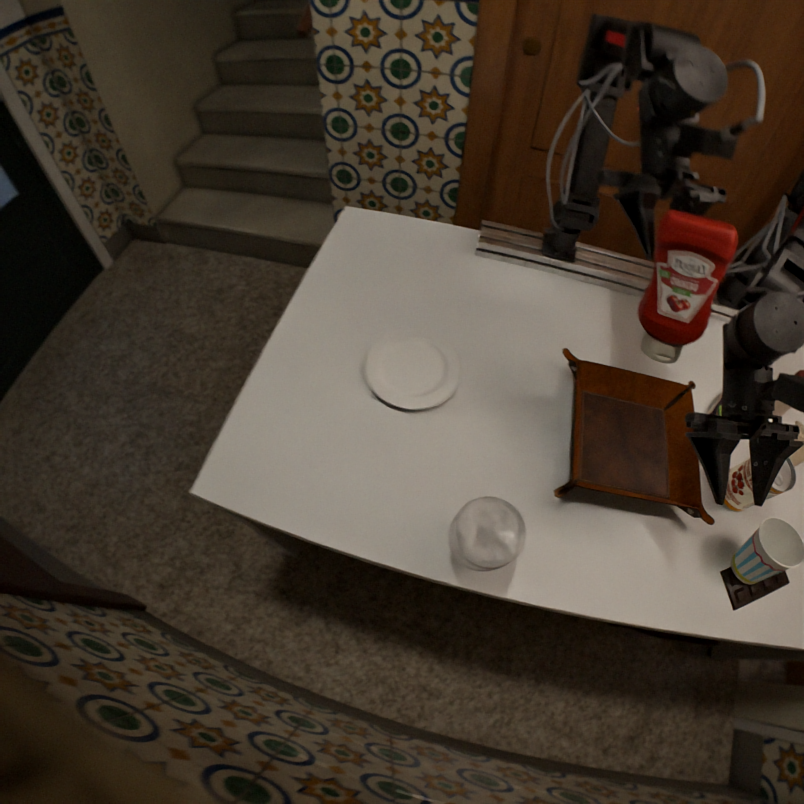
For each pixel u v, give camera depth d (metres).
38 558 1.036
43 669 0.434
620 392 0.658
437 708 0.938
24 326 1.608
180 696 0.595
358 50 1.023
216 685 0.736
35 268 1.594
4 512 1.277
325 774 0.491
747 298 0.370
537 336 0.749
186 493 1.327
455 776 0.611
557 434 0.638
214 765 0.406
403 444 0.646
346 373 0.724
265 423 0.678
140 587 1.147
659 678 0.905
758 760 0.654
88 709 0.400
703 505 0.545
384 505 0.594
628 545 0.528
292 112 1.813
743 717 0.764
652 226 0.396
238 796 0.356
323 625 1.086
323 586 1.151
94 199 1.786
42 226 1.575
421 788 0.525
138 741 0.384
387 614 1.097
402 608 1.105
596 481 0.584
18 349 1.604
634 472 0.586
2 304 1.473
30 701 0.066
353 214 0.972
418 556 0.549
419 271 0.854
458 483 0.606
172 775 0.065
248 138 1.981
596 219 0.703
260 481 0.622
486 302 0.800
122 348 1.693
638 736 0.823
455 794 0.525
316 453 0.645
